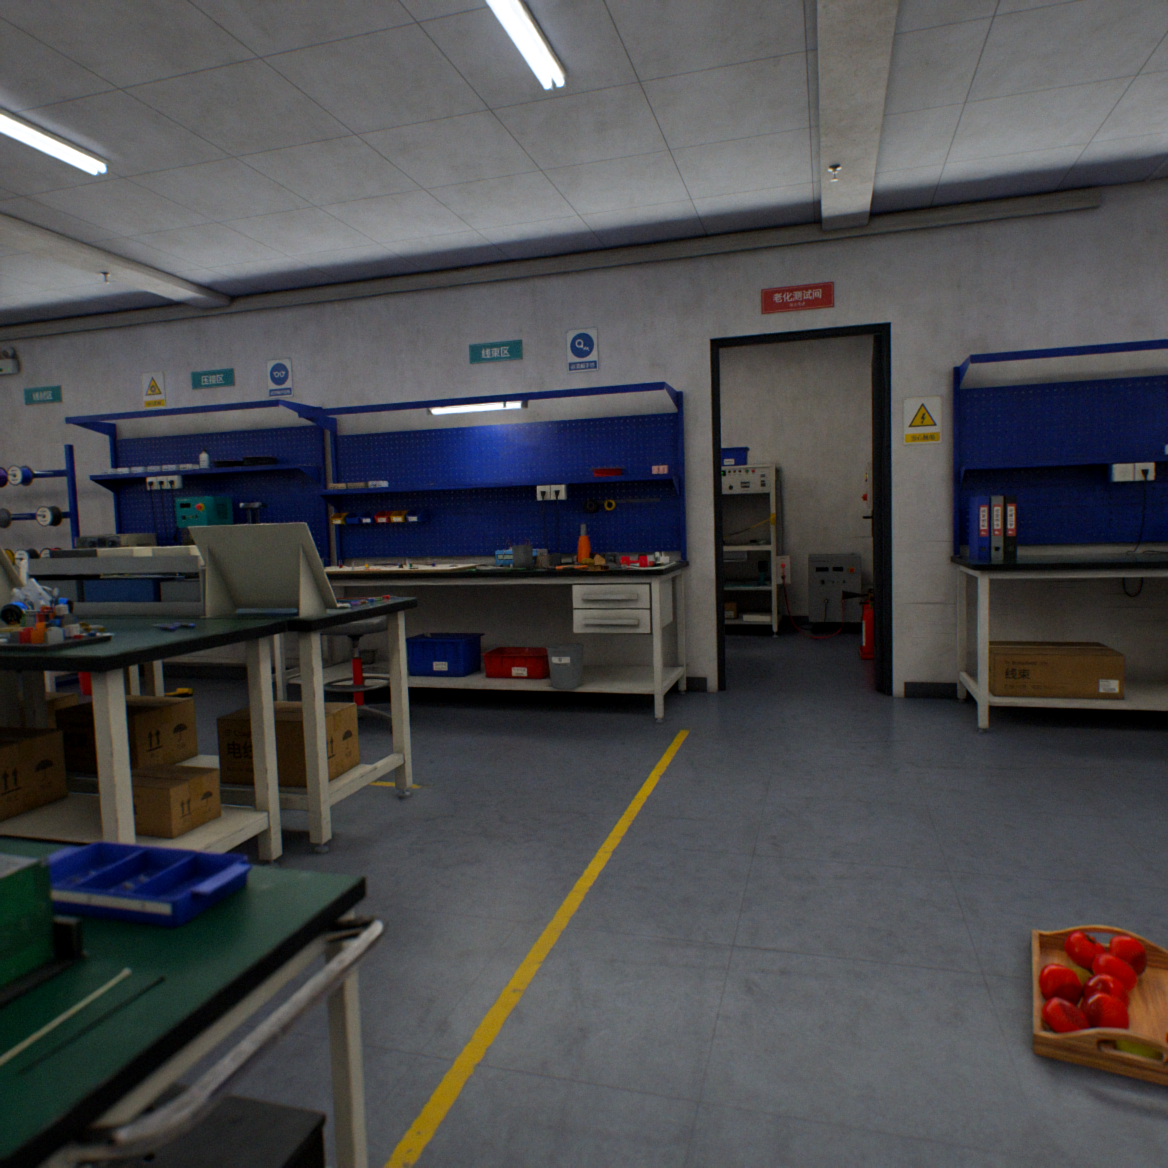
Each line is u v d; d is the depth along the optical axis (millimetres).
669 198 4189
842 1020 1722
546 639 5260
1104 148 3765
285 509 5674
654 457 4973
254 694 2534
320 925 992
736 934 2089
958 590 4473
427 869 2545
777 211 4417
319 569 2672
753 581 7845
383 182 3883
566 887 2389
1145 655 4325
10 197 3917
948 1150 1364
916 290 4497
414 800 3189
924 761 3475
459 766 3618
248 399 5742
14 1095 682
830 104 3153
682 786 3252
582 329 5032
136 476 5714
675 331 4879
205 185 3852
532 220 4433
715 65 2968
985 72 3075
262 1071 1619
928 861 2486
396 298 5367
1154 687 4100
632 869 2497
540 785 3321
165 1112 671
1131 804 2902
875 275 4549
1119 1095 1478
